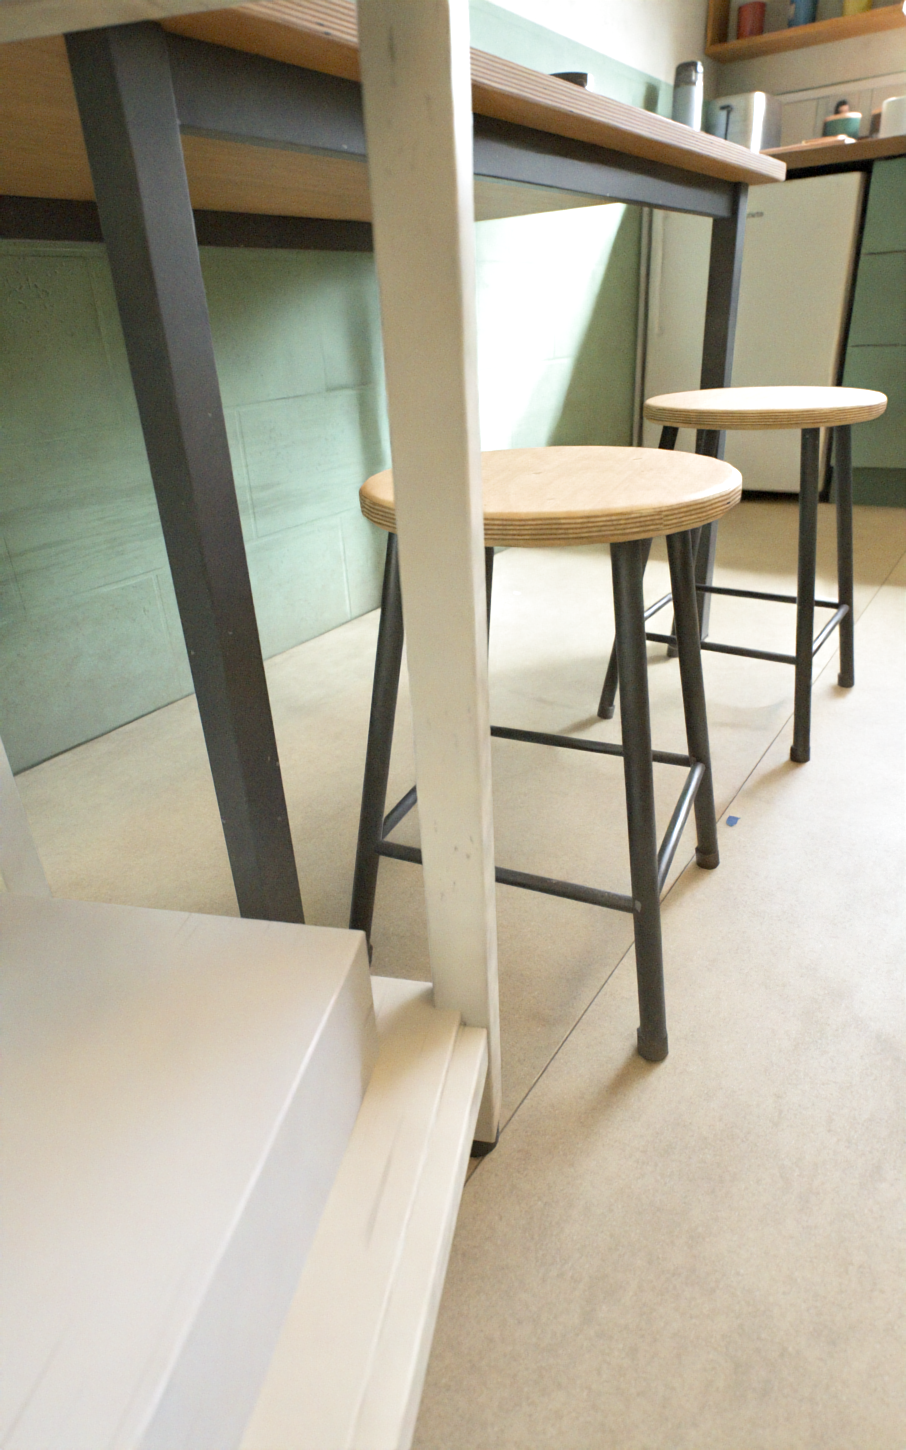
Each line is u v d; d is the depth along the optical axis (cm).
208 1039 41.3
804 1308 51.4
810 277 223.4
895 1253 54.0
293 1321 38.6
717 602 173.4
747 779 108.9
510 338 202.1
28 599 116.9
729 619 163.7
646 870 64.0
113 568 126.8
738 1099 65.2
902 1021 71.3
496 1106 60.7
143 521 129.4
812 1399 47.1
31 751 122.1
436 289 36.4
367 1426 35.7
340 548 168.0
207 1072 39.4
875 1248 54.4
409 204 35.2
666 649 151.3
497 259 190.9
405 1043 53.2
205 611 58.1
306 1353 37.3
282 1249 37.7
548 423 225.8
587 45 202.6
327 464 159.9
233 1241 32.6
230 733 62.2
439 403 38.5
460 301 36.5
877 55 244.3
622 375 256.9
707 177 113.5
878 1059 67.9
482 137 72.4
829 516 235.2
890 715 122.9
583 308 228.2
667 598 133.7
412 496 40.7
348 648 160.8
